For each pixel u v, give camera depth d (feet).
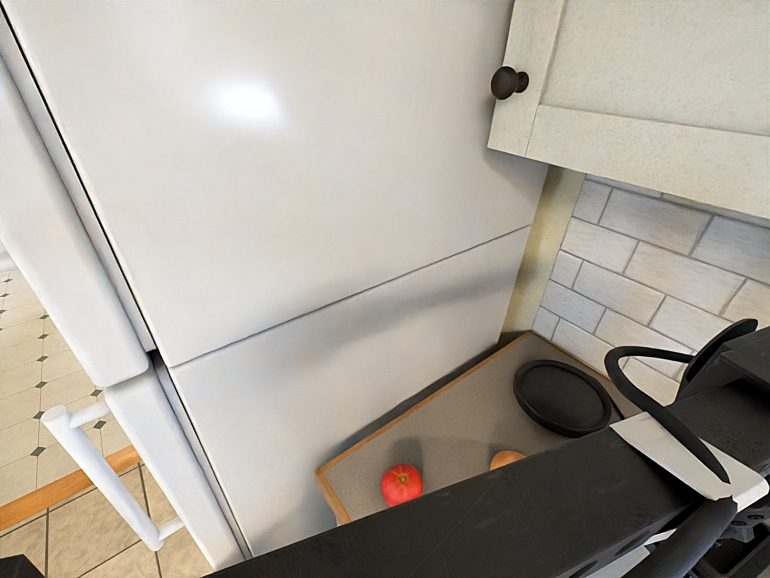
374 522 0.347
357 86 1.205
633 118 1.093
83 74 0.802
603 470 0.425
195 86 0.936
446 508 0.366
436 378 2.640
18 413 5.624
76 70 0.792
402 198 1.574
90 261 0.983
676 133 1.023
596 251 2.345
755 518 0.756
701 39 0.941
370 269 1.664
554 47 1.217
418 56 1.291
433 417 2.260
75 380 6.189
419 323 2.141
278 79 1.048
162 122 0.930
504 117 1.430
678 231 1.958
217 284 1.236
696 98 0.985
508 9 1.436
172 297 1.163
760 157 0.907
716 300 1.920
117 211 0.962
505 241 2.301
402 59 1.258
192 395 1.392
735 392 0.573
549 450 0.440
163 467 1.474
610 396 2.398
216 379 1.426
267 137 1.106
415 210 1.660
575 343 2.688
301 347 1.631
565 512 0.377
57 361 6.544
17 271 9.030
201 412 1.459
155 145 0.944
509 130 1.431
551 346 2.823
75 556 4.087
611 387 2.491
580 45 1.164
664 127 1.040
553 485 0.401
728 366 0.621
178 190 1.027
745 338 0.638
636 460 0.442
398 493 1.708
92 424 5.489
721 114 0.956
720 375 0.632
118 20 0.795
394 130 1.379
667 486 0.417
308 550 0.321
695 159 1.008
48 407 5.726
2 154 0.785
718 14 0.903
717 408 0.537
